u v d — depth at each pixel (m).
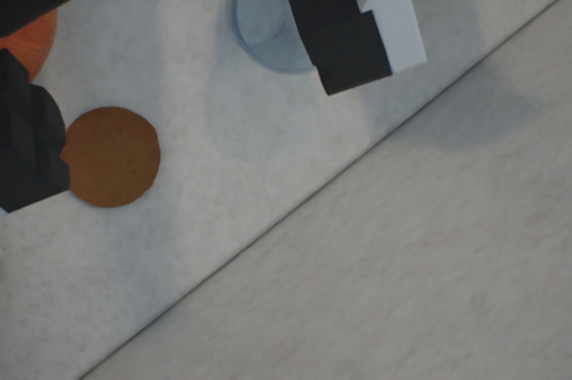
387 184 0.428
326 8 0.107
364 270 0.374
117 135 0.415
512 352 0.277
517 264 0.315
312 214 0.448
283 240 0.442
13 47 0.331
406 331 0.320
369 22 0.107
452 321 0.309
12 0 0.076
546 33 0.468
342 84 0.117
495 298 0.306
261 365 0.357
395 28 0.109
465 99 0.458
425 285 0.338
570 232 0.311
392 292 0.347
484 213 0.356
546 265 0.304
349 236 0.407
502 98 0.434
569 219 0.318
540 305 0.288
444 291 0.328
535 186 0.350
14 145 0.113
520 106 0.415
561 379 0.254
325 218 0.436
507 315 0.294
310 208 0.456
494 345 0.285
